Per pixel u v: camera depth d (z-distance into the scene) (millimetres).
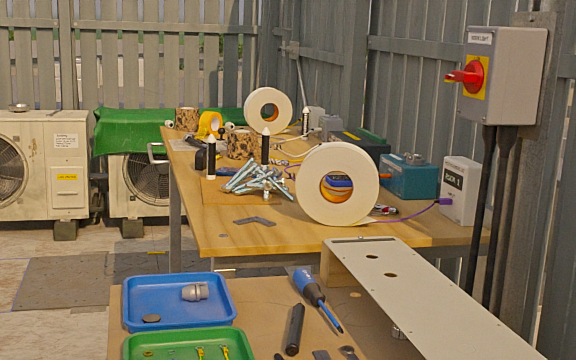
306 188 1247
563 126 1400
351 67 2405
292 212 1341
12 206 3374
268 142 1701
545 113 1035
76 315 2580
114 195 3478
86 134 3413
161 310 959
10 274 2954
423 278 937
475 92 1006
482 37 992
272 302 1005
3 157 3370
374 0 2404
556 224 1410
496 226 1057
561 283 1258
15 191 3352
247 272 3059
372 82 2439
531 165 1052
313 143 2096
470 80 989
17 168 3574
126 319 885
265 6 3881
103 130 3344
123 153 3434
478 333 776
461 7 1792
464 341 755
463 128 1790
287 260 1201
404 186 1452
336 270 1063
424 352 726
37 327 2471
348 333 915
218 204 1371
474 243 1109
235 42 3954
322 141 2129
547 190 1438
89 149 3671
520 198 1063
